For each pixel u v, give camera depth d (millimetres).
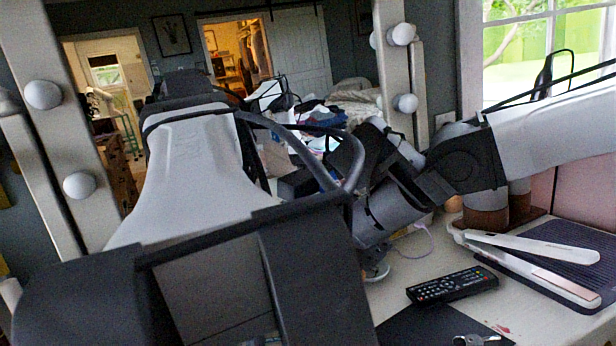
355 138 206
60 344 86
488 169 319
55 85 521
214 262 122
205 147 184
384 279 715
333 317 102
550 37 1180
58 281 95
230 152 184
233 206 126
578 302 559
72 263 102
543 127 298
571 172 816
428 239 830
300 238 103
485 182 324
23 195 622
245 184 141
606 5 1250
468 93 959
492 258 701
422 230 875
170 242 113
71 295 91
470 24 909
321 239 103
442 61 916
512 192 834
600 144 291
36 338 86
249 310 135
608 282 597
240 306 133
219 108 256
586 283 605
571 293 570
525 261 667
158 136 219
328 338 102
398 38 726
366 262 436
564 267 653
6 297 447
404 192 363
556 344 504
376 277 693
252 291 132
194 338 133
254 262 127
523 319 557
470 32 914
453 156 319
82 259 103
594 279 609
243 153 266
